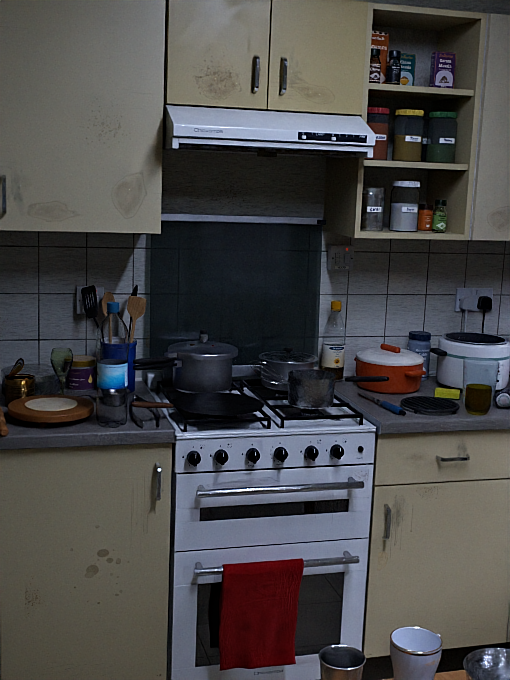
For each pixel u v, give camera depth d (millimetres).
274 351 3106
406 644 1552
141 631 2645
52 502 2505
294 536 2711
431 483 2813
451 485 2830
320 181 3143
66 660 2601
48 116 2564
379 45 2921
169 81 2633
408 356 3057
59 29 2529
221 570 2603
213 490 2557
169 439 2540
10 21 2492
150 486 2571
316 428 2676
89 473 2518
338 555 2762
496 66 2891
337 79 2763
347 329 3271
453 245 3320
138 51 2595
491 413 2855
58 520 2519
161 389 2953
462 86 2992
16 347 2975
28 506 2489
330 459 2703
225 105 2688
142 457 2550
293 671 2795
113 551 2578
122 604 2614
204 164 3027
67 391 2911
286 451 2633
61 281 2974
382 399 2975
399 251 3269
